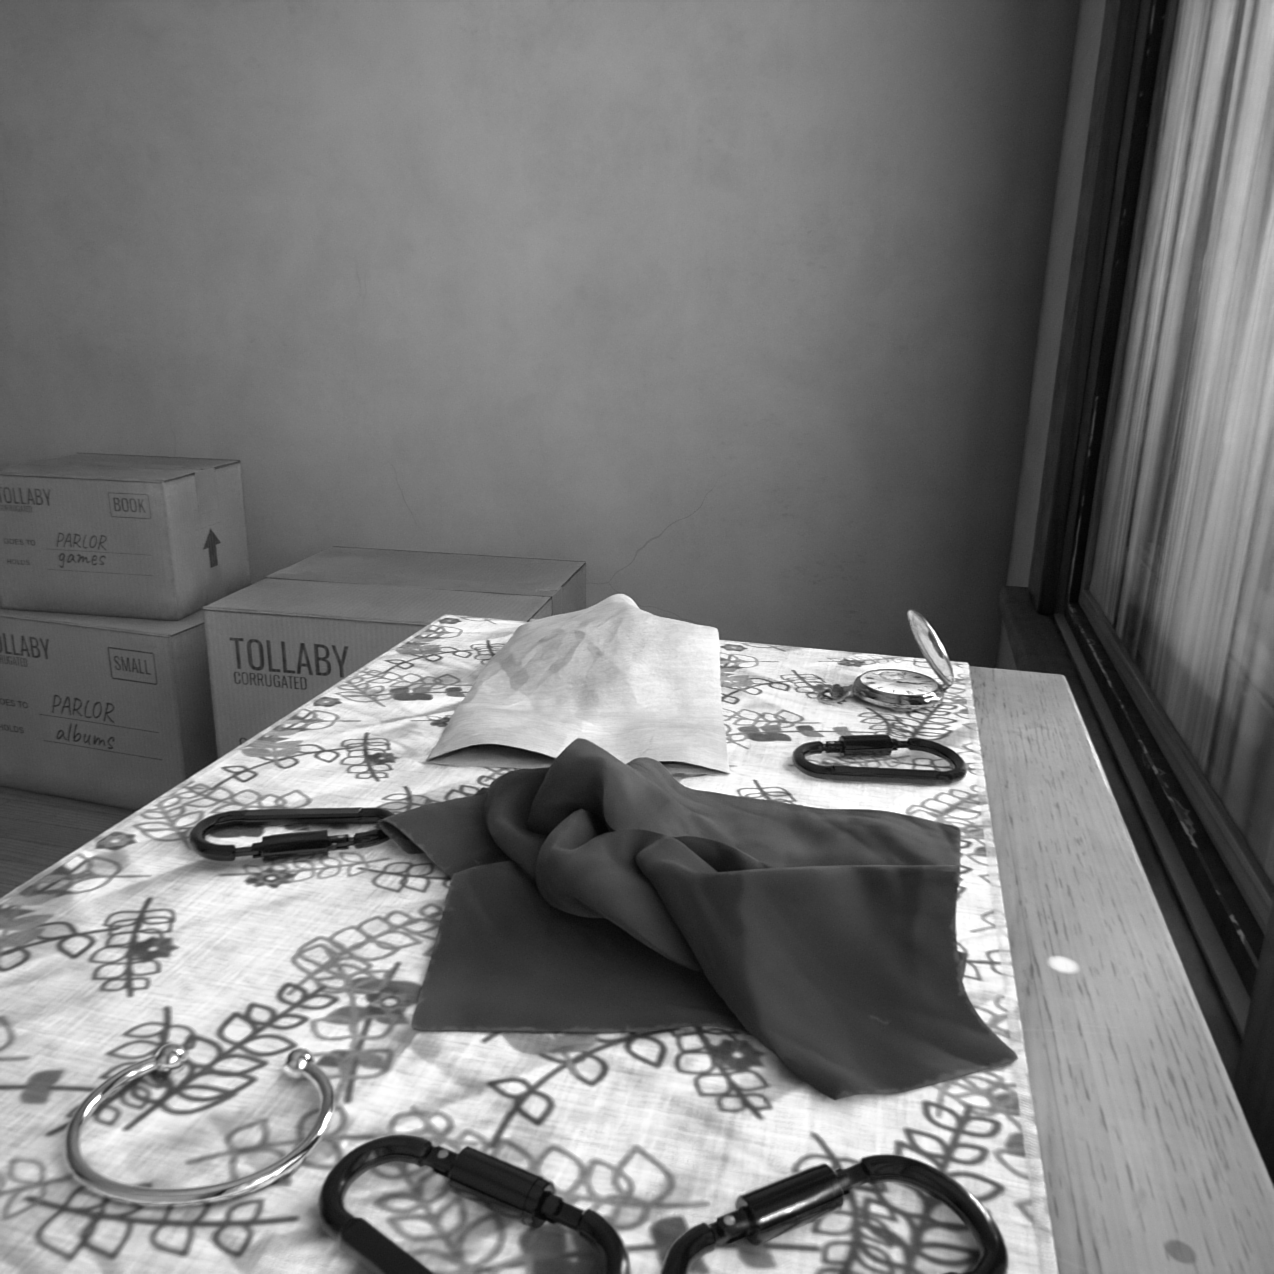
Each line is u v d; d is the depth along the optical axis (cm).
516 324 182.4
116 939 35.4
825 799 46.5
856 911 32.1
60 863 40.0
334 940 35.6
